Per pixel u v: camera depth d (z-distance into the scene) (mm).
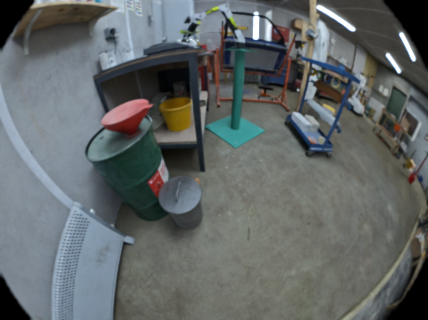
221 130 1557
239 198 959
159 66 1023
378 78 1701
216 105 2119
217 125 1638
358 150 1298
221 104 2146
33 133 217
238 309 440
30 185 203
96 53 484
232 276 592
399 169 860
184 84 1486
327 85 934
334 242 602
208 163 1214
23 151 168
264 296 477
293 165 1156
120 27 581
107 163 441
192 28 725
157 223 835
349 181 948
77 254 310
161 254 687
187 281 576
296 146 1353
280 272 567
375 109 2428
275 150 1310
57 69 256
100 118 690
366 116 2763
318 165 1138
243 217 855
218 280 579
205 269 629
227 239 757
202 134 924
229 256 680
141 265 622
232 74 3355
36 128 231
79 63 387
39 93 201
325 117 1079
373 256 348
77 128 503
